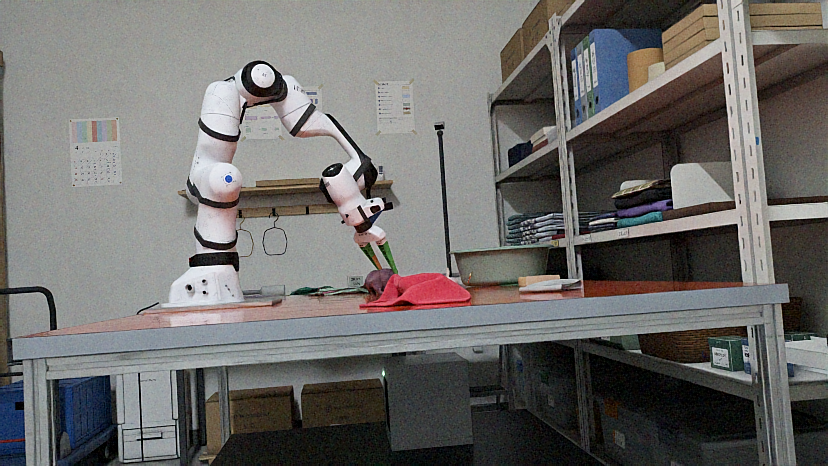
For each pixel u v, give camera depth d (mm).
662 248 3030
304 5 4025
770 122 2249
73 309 3780
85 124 3845
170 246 3857
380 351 1196
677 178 2111
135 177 3860
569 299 1225
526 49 3488
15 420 3059
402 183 4023
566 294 1385
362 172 2199
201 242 1974
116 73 3884
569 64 3335
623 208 2418
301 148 3971
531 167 3671
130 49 3901
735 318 1272
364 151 4010
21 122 3811
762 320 1268
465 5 4132
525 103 4054
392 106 4042
